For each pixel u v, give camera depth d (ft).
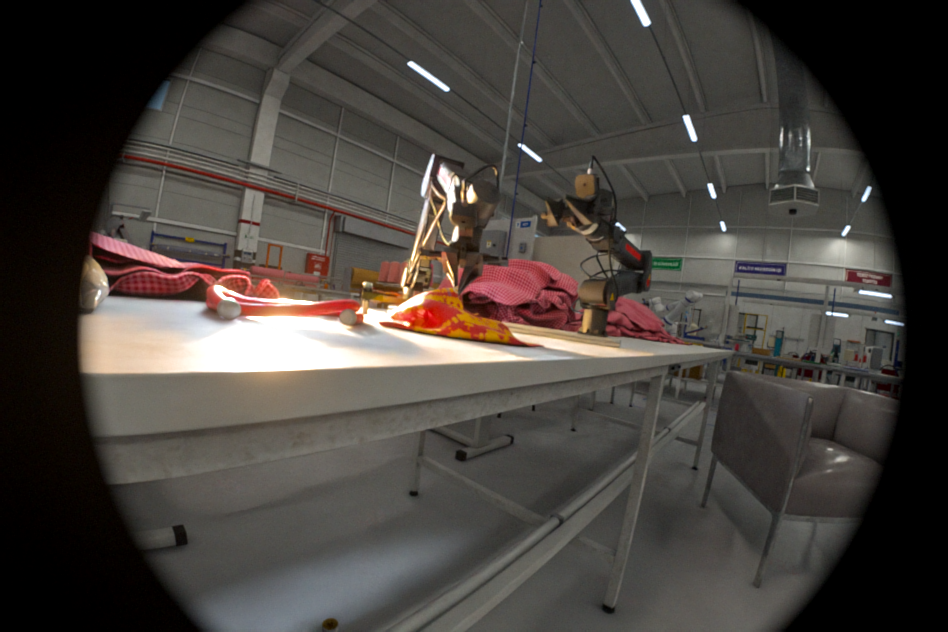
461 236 2.211
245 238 29.878
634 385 13.166
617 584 3.234
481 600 2.414
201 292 1.963
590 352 1.969
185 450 0.526
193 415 0.494
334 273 37.773
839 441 4.662
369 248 40.656
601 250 3.064
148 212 17.077
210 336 0.808
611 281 2.904
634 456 5.845
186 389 0.483
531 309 4.380
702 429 7.420
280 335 1.000
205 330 0.884
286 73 28.666
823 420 4.851
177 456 0.516
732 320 16.964
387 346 1.087
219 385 0.519
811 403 3.504
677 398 15.912
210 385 0.509
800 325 38.251
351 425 0.773
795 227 45.933
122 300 1.295
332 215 36.124
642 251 3.486
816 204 19.426
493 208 2.207
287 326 1.246
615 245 2.880
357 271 14.734
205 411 0.507
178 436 0.516
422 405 0.930
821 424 4.847
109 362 0.444
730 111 31.966
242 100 28.165
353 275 14.631
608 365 1.833
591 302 2.932
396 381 0.792
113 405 0.405
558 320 4.623
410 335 1.542
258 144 29.257
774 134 29.766
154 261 1.655
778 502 3.647
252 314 1.329
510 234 13.174
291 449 0.673
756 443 4.344
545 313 4.437
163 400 0.459
